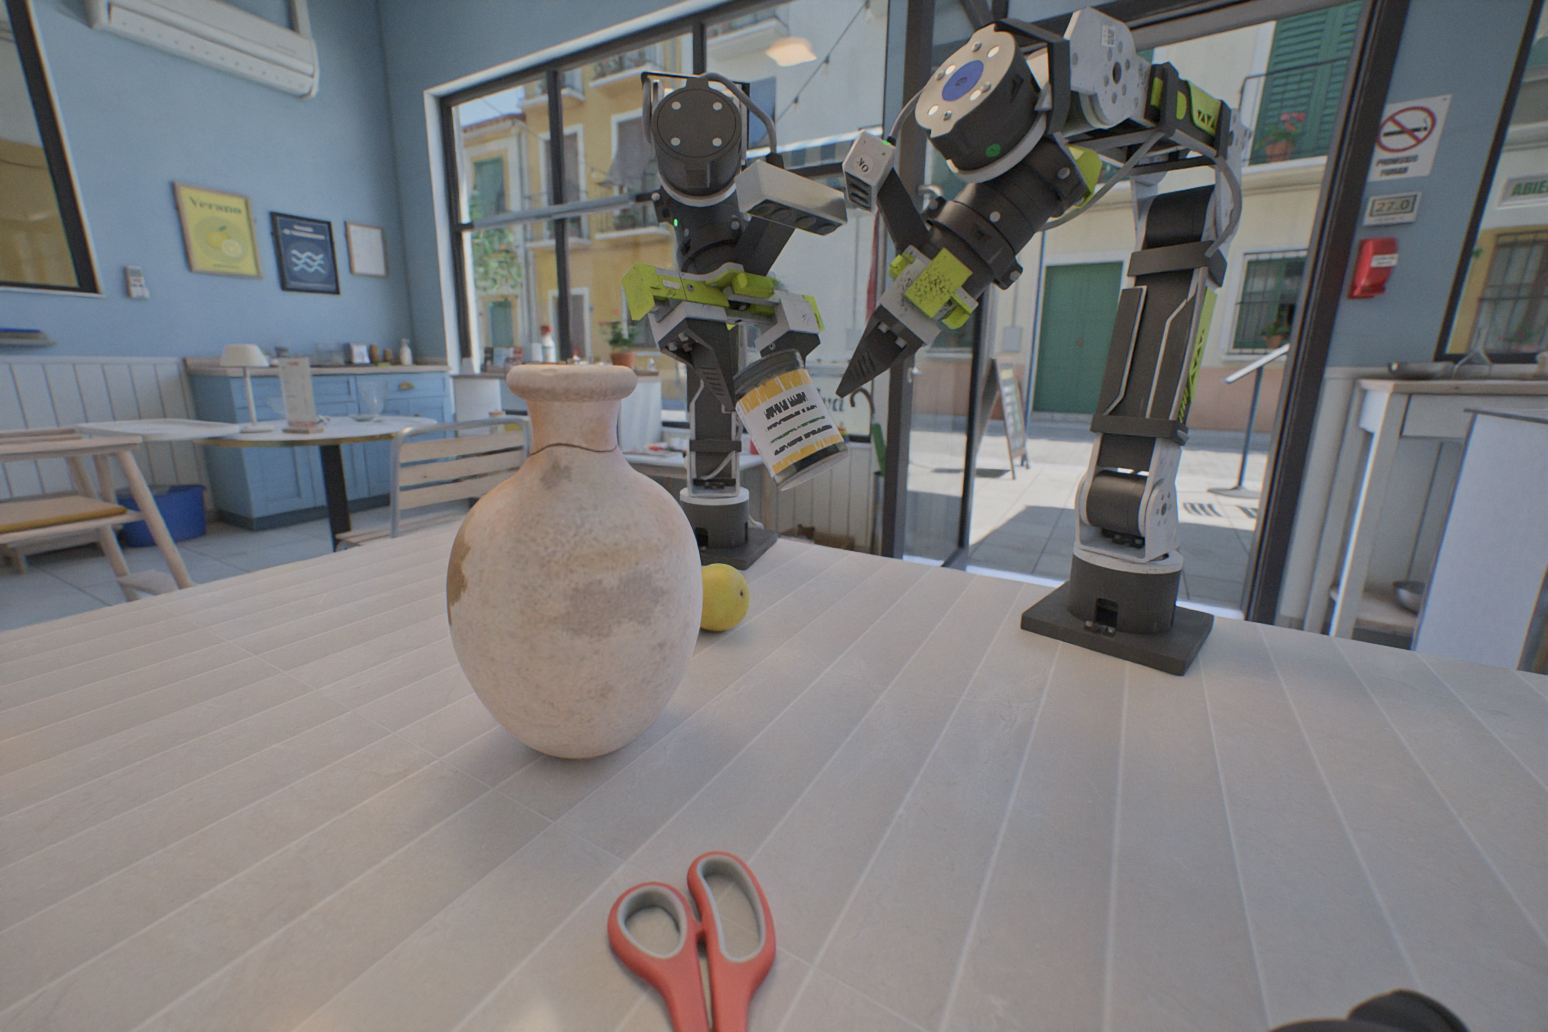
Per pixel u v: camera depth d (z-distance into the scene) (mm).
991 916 312
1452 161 1888
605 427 402
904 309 373
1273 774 421
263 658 569
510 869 338
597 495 382
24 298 3030
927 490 2168
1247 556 3214
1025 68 349
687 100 432
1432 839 370
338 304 4164
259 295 3788
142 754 435
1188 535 3584
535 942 296
